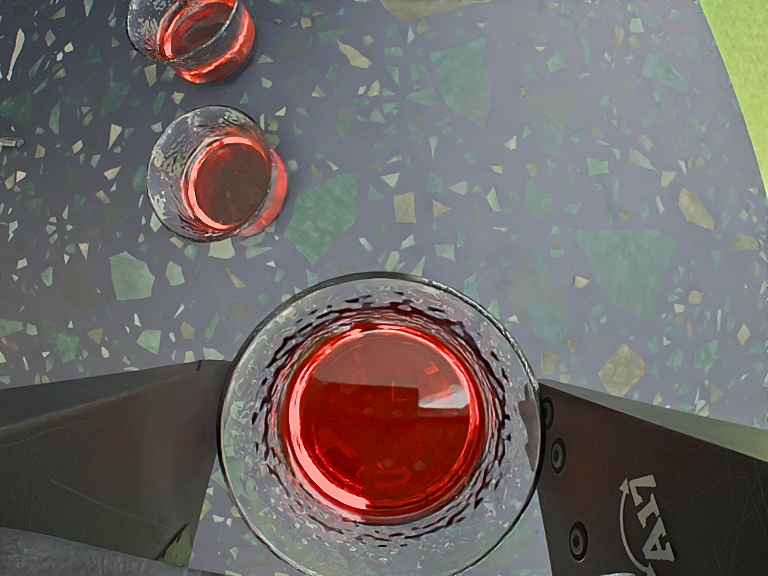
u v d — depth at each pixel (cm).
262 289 31.2
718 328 30.8
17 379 32.1
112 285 31.4
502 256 30.8
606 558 6.5
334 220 30.9
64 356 31.8
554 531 8.9
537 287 30.9
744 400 31.1
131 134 30.8
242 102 30.5
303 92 30.4
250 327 31.4
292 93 30.5
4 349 32.0
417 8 29.9
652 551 5.3
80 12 30.2
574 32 29.8
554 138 30.3
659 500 5.5
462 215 30.7
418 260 30.9
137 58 30.4
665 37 29.6
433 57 30.2
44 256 31.4
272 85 30.4
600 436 7.6
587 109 30.1
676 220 30.4
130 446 6.1
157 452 7.1
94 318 31.6
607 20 29.7
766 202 30.2
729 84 29.7
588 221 30.6
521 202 30.6
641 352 31.0
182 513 8.0
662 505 5.4
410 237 30.9
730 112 29.8
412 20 30.0
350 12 30.0
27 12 30.3
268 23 30.2
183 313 31.4
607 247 30.7
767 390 31.0
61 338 31.8
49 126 30.8
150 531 6.5
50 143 30.9
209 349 31.5
